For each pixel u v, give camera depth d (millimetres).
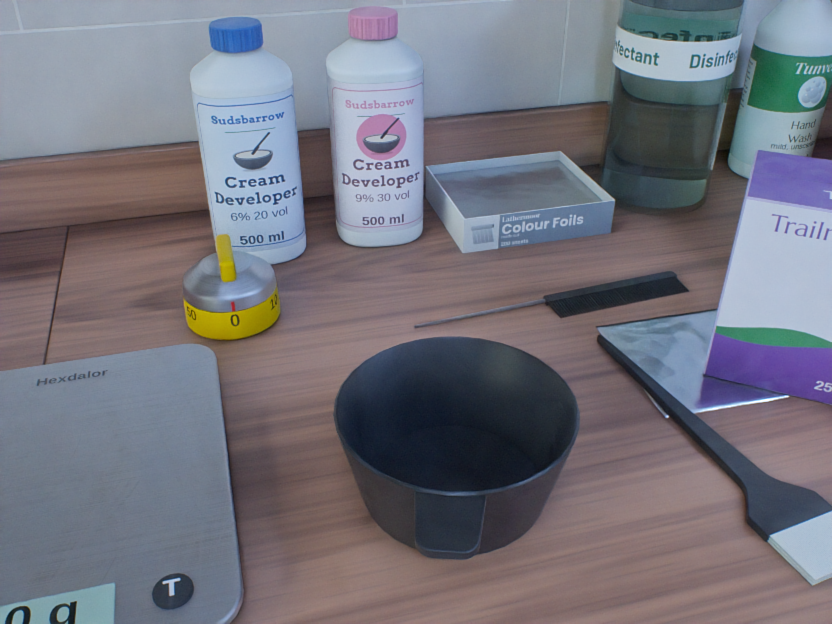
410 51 611
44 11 621
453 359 466
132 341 558
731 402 501
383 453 461
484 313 582
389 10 603
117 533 393
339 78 595
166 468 430
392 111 606
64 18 627
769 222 456
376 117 606
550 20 730
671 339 557
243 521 423
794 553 398
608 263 645
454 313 586
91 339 560
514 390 459
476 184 719
